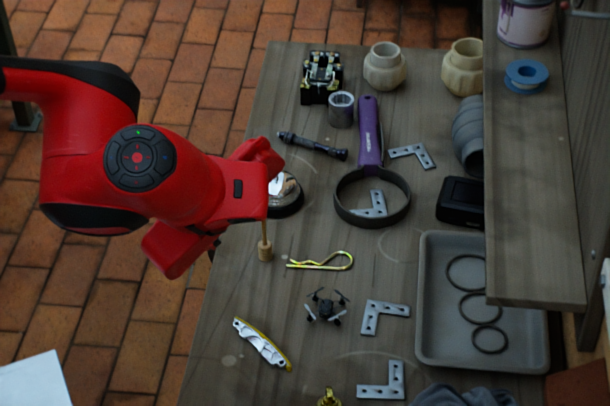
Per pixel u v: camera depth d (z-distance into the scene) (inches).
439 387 49.67
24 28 134.59
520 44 56.18
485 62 55.57
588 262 43.59
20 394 58.20
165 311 98.93
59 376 59.05
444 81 67.99
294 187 59.86
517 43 56.21
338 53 68.83
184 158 39.85
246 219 44.28
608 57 42.39
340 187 61.32
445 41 131.24
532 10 54.67
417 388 51.02
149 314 98.69
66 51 130.94
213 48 131.02
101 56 130.08
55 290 101.22
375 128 64.46
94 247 105.39
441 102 67.78
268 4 138.25
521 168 49.25
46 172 41.58
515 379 51.35
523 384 51.13
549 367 50.47
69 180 40.75
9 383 58.77
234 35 133.00
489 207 47.31
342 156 63.16
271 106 67.76
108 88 42.05
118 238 106.27
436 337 53.19
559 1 58.44
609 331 37.69
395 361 52.04
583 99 47.72
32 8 138.04
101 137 41.55
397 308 54.60
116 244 105.65
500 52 56.21
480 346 52.73
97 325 97.85
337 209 59.80
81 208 40.90
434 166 62.90
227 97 123.47
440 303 54.87
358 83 69.45
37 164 114.97
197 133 118.57
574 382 42.77
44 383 58.71
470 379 51.38
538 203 47.46
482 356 52.26
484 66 55.33
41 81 40.66
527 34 55.69
